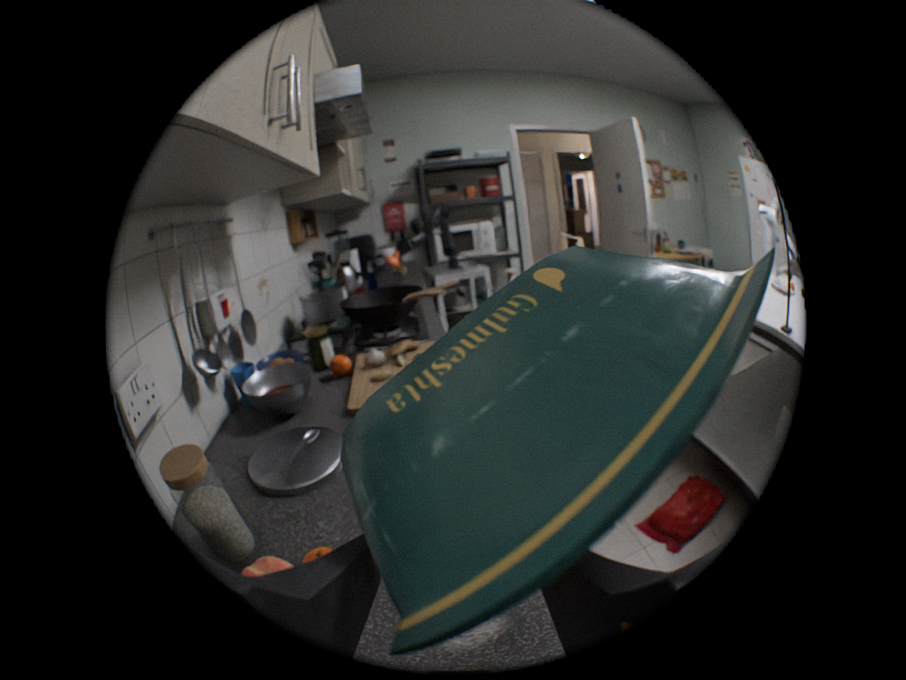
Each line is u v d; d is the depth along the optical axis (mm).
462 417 89
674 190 3313
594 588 57
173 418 510
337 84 843
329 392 852
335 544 394
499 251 3017
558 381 84
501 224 3161
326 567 69
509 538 59
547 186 4628
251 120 399
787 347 735
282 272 1405
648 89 2842
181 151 293
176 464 302
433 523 69
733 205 2900
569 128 2968
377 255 2759
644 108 2992
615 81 2809
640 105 2977
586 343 89
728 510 1015
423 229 1990
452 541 64
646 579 52
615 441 65
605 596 52
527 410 82
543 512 61
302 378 834
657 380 70
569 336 93
